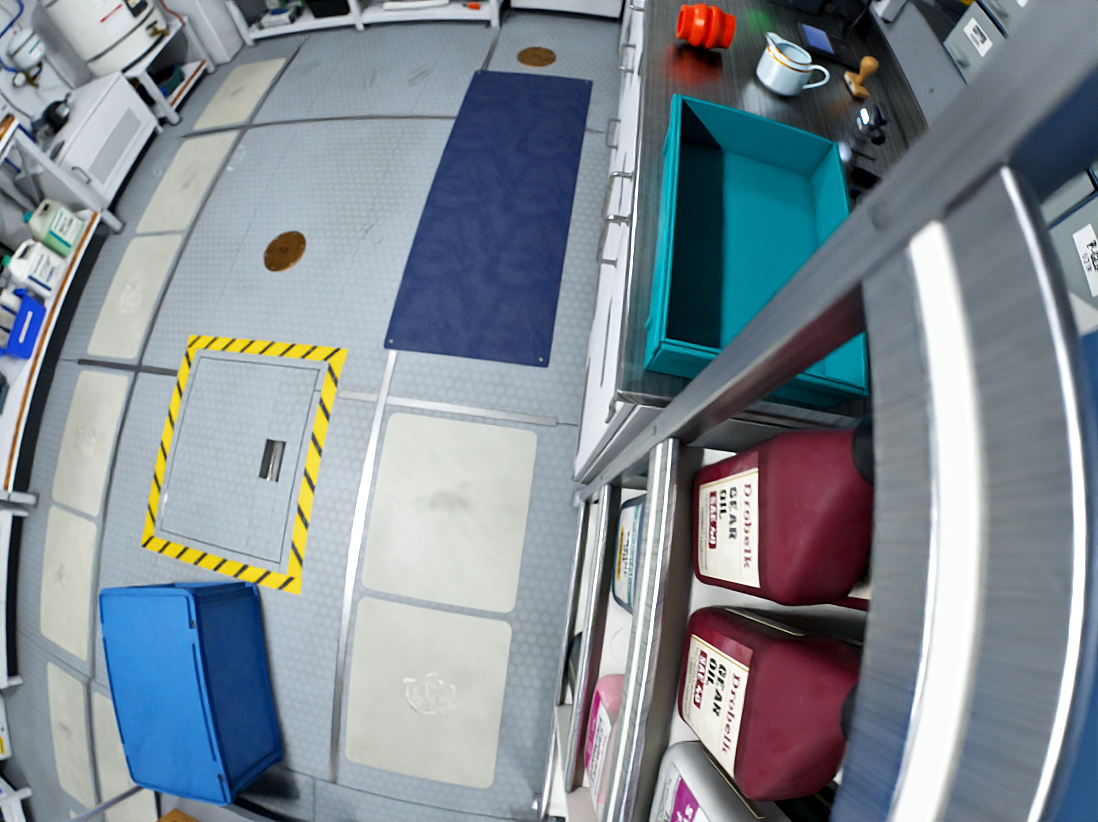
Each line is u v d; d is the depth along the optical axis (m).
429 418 1.358
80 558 1.172
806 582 0.237
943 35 0.434
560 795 1.062
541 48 1.742
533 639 1.246
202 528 1.244
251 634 1.146
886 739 0.092
